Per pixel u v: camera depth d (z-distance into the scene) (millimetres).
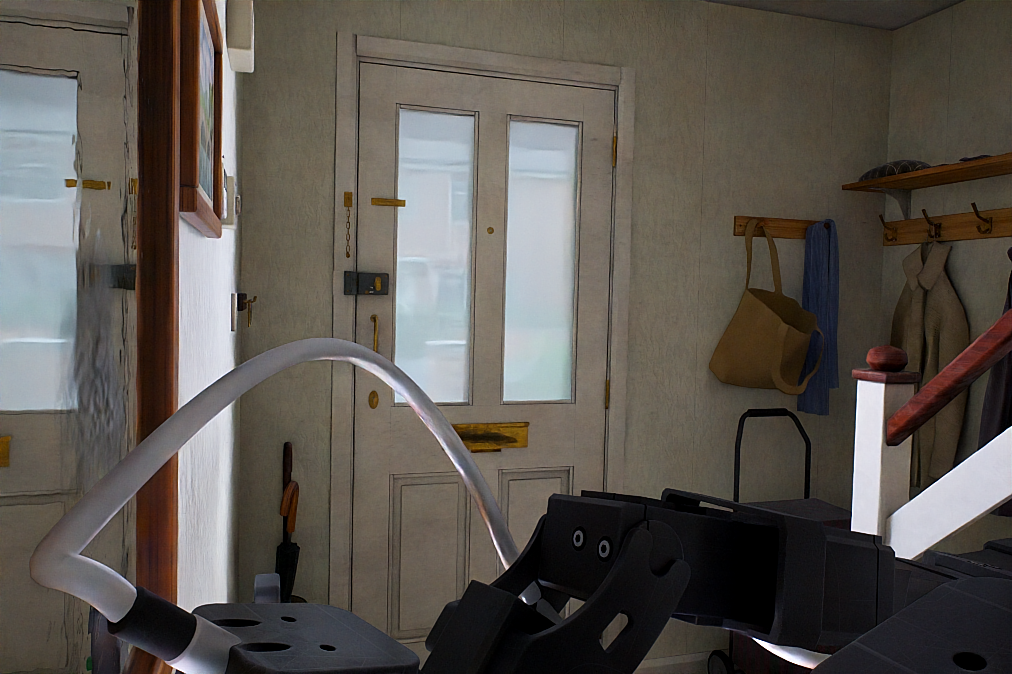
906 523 1687
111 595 150
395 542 2360
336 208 2230
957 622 112
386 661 179
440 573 2401
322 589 2285
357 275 2258
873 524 1755
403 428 2336
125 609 152
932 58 2636
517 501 2466
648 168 2538
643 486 2589
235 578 2012
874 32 2781
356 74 2244
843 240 2784
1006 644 105
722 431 2670
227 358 1549
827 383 2617
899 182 2558
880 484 1738
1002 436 1468
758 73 2645
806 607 249
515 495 2463
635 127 2517
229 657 165
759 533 278
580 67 2434
